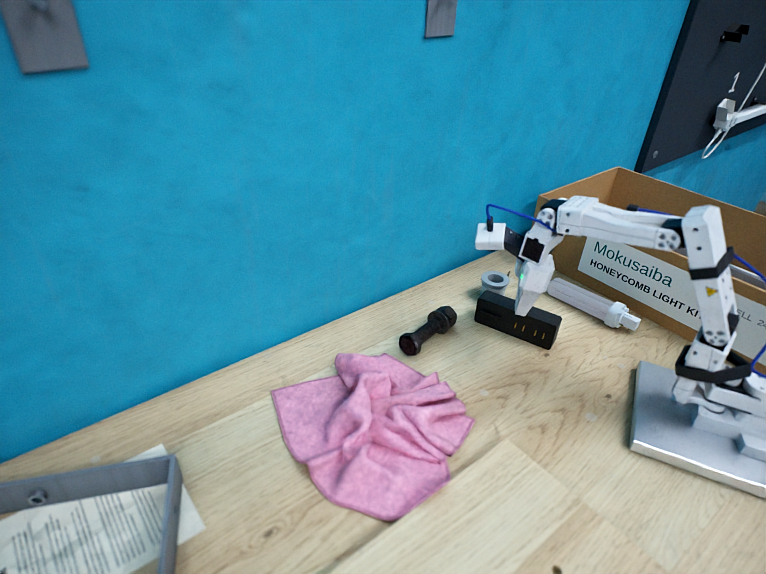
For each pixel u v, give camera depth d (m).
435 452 0.561
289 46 0.539
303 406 0.624
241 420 0.605
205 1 0.469
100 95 0.453
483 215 0.904
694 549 0.495
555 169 0.981
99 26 0.429
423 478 0.546
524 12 0.731
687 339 0.763
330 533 0.494
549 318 0.720
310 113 0.592
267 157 0.584
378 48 0.608
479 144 0.806
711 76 1.178
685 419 0.609
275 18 0.516
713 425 0.587
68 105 0.441
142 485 0.523
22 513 0.499
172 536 0.464
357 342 0.730
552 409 0.638
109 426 0.591
